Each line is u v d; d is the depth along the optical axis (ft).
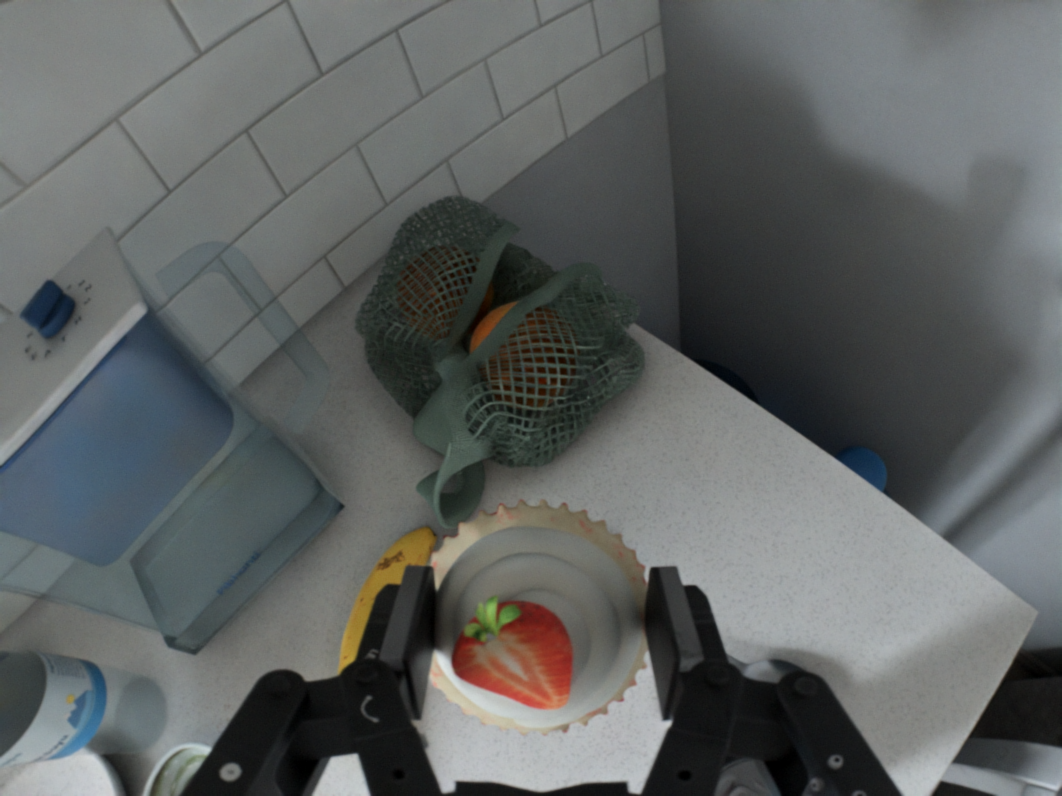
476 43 1.660
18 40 0.883
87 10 0.920
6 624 1.460
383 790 0.283
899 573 1.125
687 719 0.354
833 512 1.228
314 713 0.366
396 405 1.591
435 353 1.522
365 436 1.560
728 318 3.394
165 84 1.101
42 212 1.046
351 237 1.776
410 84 1.598
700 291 3.415
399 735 0.322
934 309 2.143
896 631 1.066
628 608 0.527
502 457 1.454
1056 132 1.301
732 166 2.498
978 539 2.825
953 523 2.937
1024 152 1.402
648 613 0.523
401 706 0.362
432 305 1.485
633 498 1.340
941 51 1.389
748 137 2.297
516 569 0.501
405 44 1.501
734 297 3.206
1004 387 2.066
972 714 0.937
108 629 1.397
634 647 0.526
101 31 0.951
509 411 1.515
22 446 0.725
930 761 0.915
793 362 3.202
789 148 2.174
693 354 4.004
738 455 1.341
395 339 1.494
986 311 1.918
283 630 1.322
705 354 3.884
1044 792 0.949
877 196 2.001
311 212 1.623
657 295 3.431
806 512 1.242
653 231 3.022
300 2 1.212
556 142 2.160
